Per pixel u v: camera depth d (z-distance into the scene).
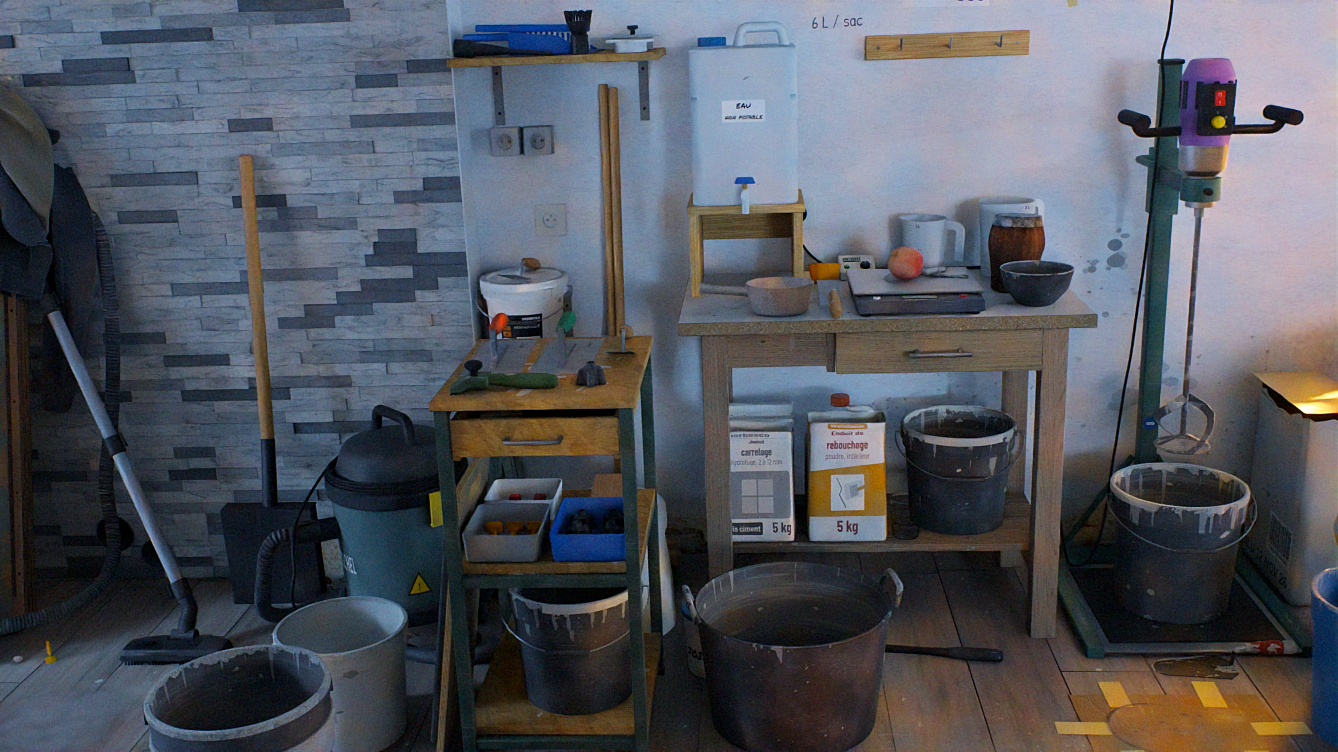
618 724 2.651
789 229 3.383
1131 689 2.920
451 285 3.414
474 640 2.982
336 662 2.678
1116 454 3.574
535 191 3.480
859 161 3.403
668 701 2.947
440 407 2.448
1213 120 2.868
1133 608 3.210
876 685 2.746
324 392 3.516
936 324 2.928
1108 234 3.413
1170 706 2.839
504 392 2.491
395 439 3.204
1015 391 3.423
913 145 3.383
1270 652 2.965
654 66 3.371
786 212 3.143
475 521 2.668
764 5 3.312
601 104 3.380
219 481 3.612
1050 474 3.048
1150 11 3.256
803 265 3.487
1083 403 3.541
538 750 2.774
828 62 3.340
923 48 3.296
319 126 3.326
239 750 2.195
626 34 3.353
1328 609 2.604
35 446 3.614
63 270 3.370
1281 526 3.298
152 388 3.544
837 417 3.221
